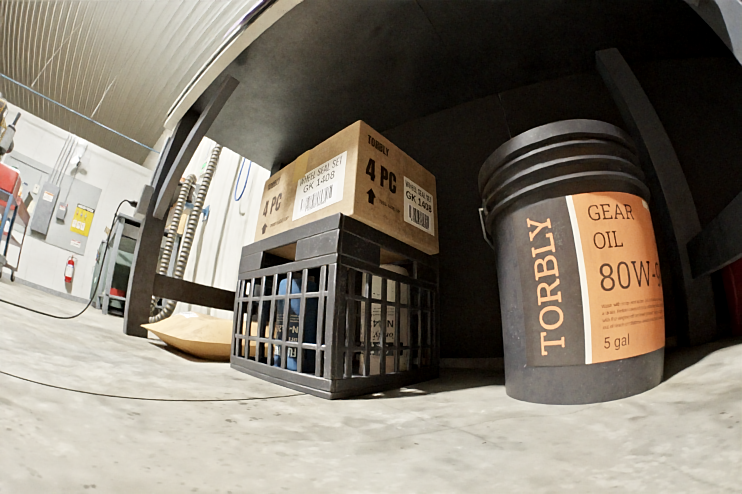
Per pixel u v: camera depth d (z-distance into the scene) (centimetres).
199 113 106.8
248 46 78.6
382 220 52.3
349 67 91.8
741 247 23.8
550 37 71.4
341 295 42.5
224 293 113.4
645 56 65.0
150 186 88.1
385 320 50.0
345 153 52.6
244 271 60.1
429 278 65.0
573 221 31.8
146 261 83.9
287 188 64.1
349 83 99.2
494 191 42.6
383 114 115.9
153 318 148.2
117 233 186.9
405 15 71.3
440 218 98.7
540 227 34.9
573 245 31.3
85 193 339.1
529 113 90.2
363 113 115.3
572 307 29.8
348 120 119.5
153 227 87.9
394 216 55.4
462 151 101.1
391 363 56.4
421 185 65.9
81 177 331.7
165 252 181.2
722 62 44.9
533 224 35.8
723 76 45.4
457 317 85.9
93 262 347.3
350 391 39.9
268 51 82.0
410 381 52.4
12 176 96.7
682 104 57.6
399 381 50.0
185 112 96.8
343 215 46.1
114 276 274.4
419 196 64.1
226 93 82.2
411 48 83.6
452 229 95.1
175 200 283.1
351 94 104.7
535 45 75.9
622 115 69.5
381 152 56.1
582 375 27.0
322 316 41.9
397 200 57.2
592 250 29.8
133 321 75.5
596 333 27.3
